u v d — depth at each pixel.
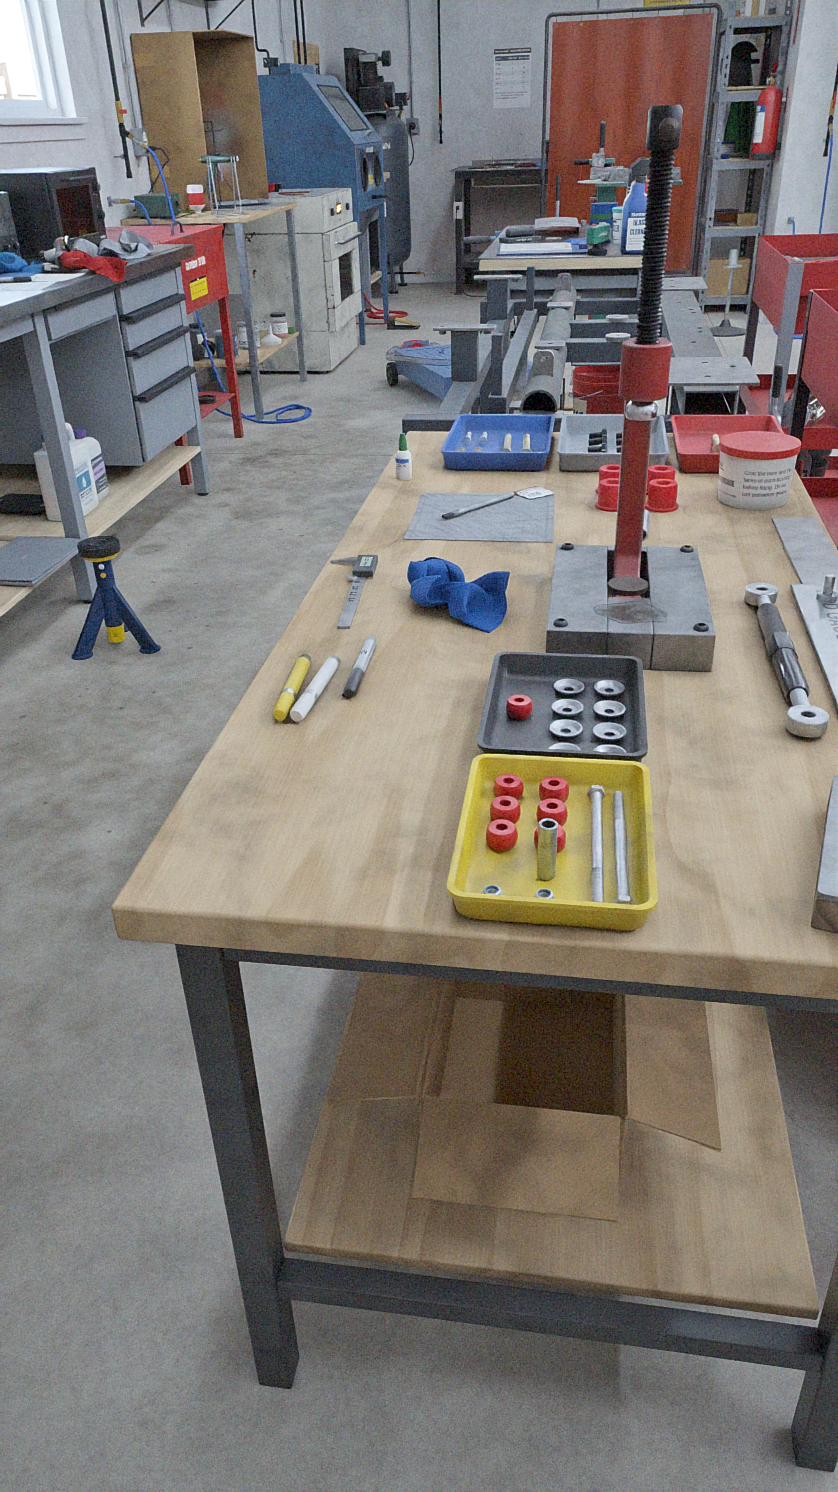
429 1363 1.250
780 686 1.110
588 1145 1.086
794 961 0.755
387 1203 1.187
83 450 3.362
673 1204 1.175
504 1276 1.121
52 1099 1.607
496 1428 1.187
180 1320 1.304
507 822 0.875
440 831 0.903
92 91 4.581
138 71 4.966
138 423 3.570
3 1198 1.462
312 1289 1.127
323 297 5.948
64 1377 1.251
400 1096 1.138
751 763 0.981
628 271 3.517
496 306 3.126
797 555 1.417
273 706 1.108
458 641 1.231
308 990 1.789
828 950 0.761
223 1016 0.926
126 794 2.336
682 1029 1.234
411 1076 1.158
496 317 3.142
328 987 1.794
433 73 8.648
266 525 3.880
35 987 1.818
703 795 0.938
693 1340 1.068
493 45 8.490
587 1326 1.084
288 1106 1.580
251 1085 1.001
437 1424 1.192
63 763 2.460
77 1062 1.669
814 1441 1.115
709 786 0.950
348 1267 1.142
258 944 0.827
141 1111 1.581
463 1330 1.282
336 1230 1.160
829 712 1.059
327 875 0.855
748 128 8.105
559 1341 1.267
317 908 0.820
